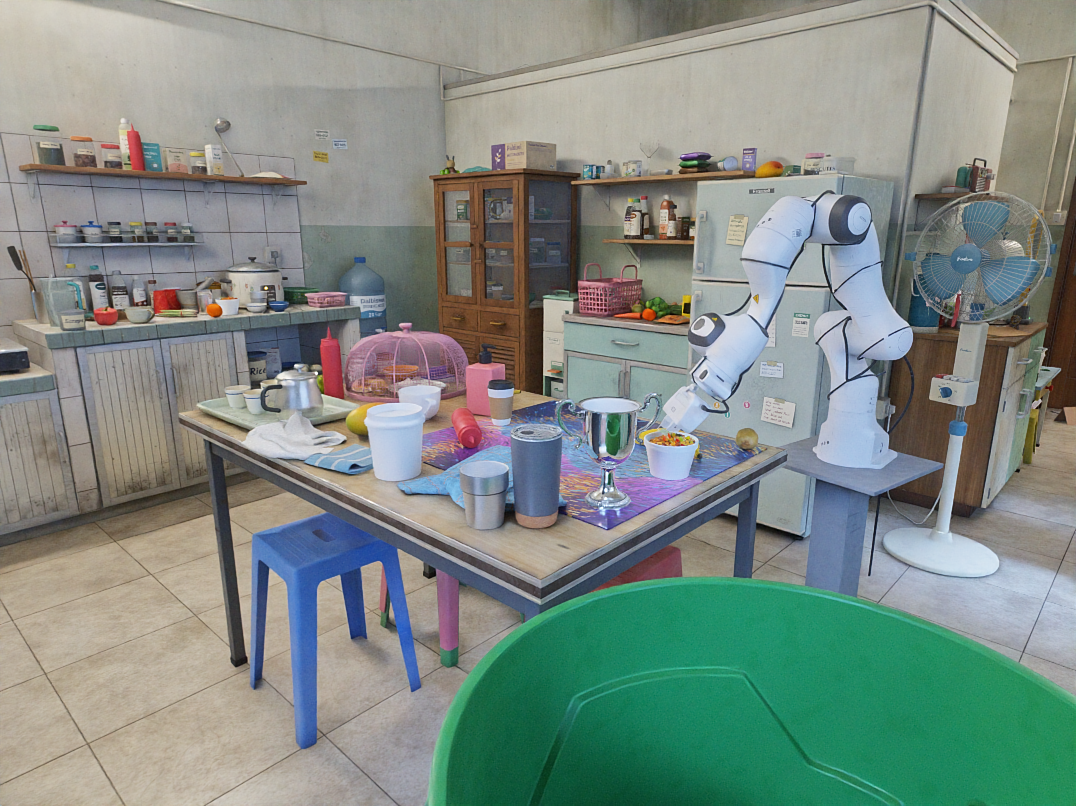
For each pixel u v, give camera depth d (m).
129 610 2.261
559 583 0.971
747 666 0.899
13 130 2.940
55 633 2.137
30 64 2.945
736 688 0.892
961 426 2.498
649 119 3.497
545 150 3.697
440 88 4.459
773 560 2.597
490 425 1.674
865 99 2.810
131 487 2.990
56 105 3.030
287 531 1.795
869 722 0.846
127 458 2.959
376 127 4.174
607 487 1.182
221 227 3.606
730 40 3.143
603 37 5.520
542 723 0.815
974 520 2.963
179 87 3.364
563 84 3.825
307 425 1.630
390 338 1.974
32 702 1.830
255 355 3.420
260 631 1.874
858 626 0.834
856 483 1.644
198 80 3.420
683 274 3.524
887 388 3.100
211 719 1.760
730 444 1.528
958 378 2.414
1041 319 4.669
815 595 0.853
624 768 0.896
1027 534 2.831
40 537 2.795
